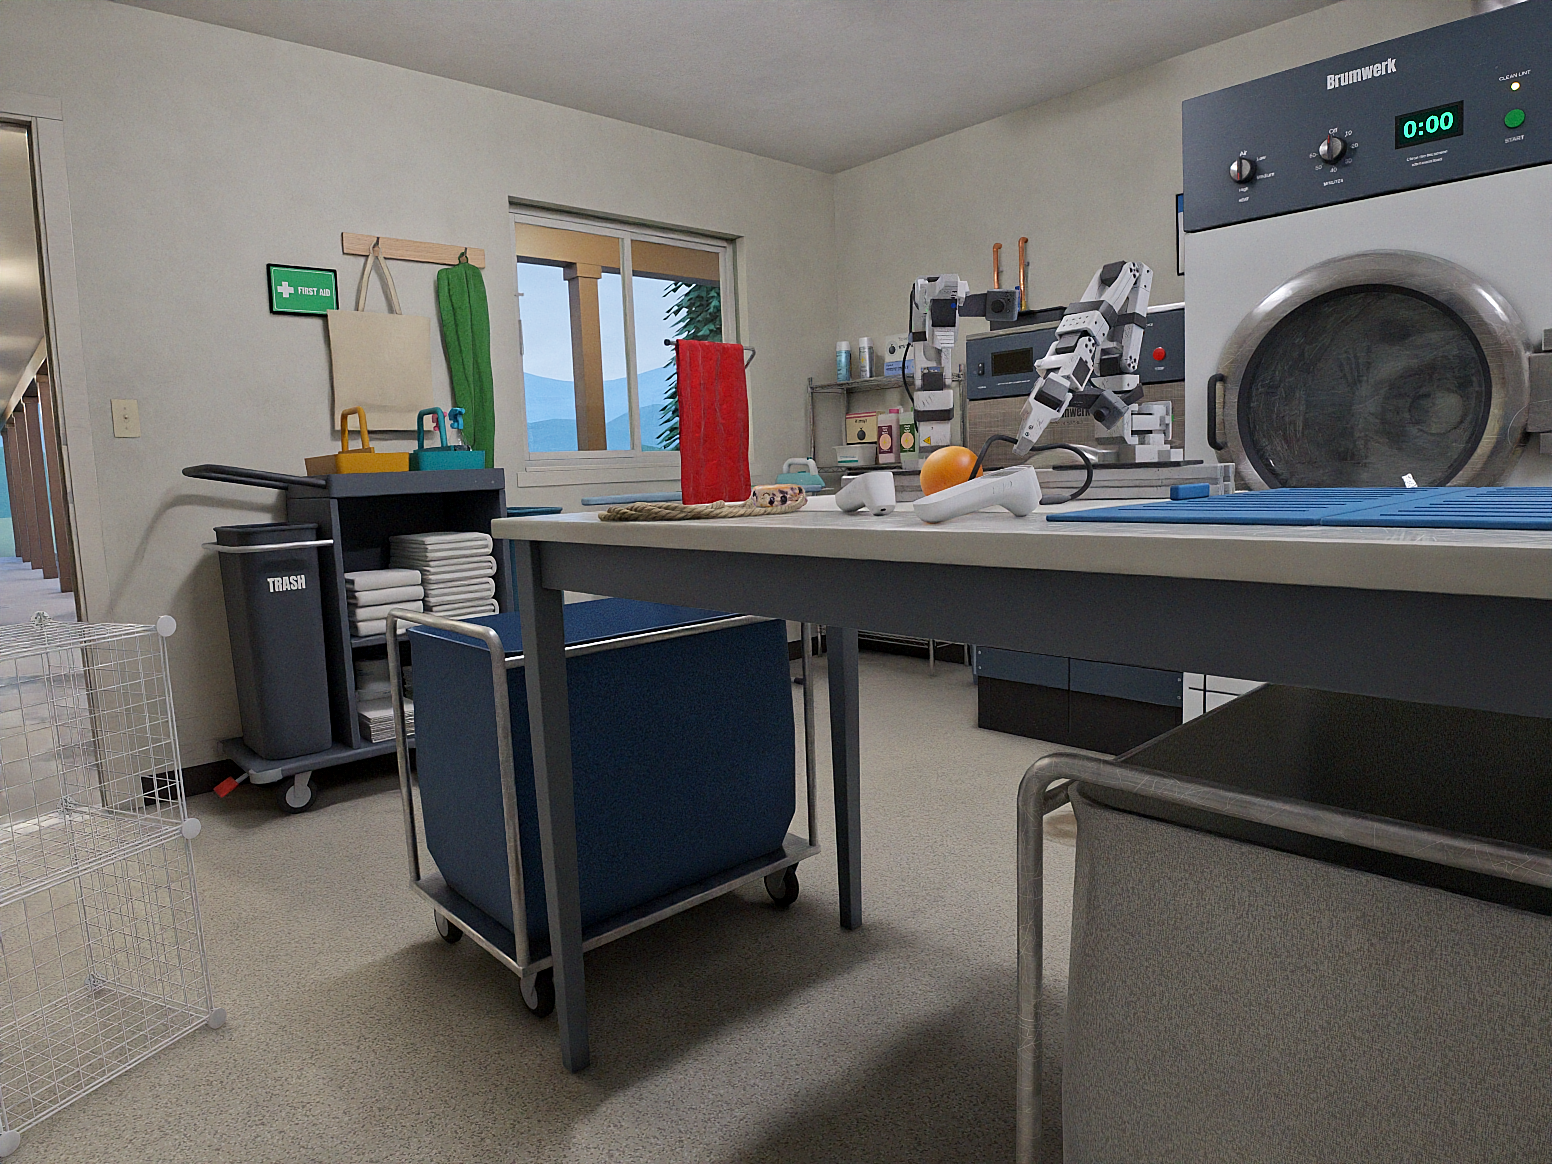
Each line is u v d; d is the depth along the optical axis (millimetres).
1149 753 895
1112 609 722
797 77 3506
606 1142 1328
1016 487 900
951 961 1790
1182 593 679
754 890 2136
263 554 2635
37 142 2563
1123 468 1172
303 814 2738
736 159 4290
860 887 1936
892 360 4301
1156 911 727
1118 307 1156
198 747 2945
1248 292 2337
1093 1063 778
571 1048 1483
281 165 3007
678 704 1777
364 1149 1323
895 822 2510
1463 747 1109
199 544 2917
